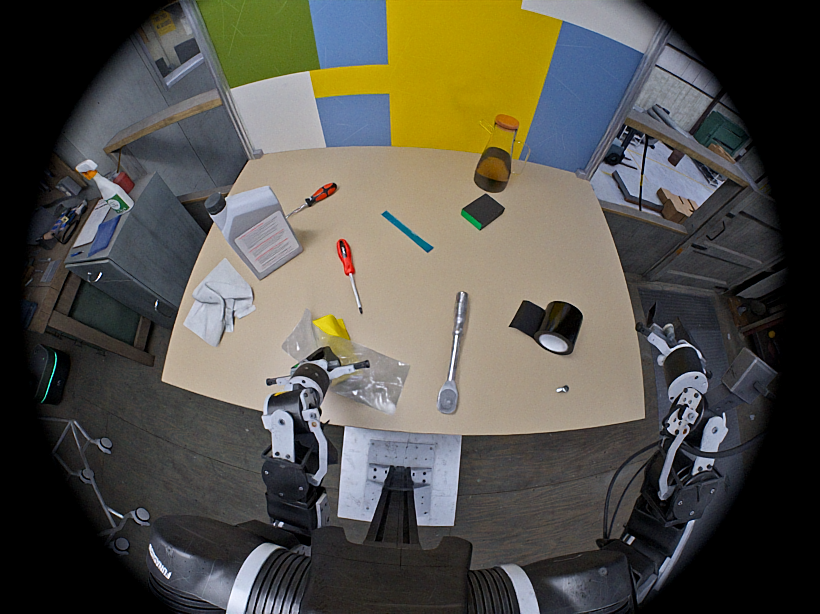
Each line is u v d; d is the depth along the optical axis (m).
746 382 0.119
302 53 0.515
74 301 0.752
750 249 0.949
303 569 0.128
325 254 0.671
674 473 0.163
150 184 0.741
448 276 0.645
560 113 0.623
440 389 0.533
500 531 1.015
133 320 1.210
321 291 0.631
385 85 0.630
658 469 0.196
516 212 0.729
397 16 0.427
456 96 0.647
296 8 0.385
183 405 1.238
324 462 0.287
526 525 1.017
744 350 0.127
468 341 0.584
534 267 0.657
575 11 0.326
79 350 1.316
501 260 0.664
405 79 0.609
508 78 0.561
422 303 0.619
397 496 0.426
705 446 0.143
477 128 0.743
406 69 0.578
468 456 1.186
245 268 0.659
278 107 0.681
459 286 0.635
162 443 1.127
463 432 0.510
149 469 1.043
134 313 1.219
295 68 0.558
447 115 0.713
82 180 0.661
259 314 0.608
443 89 0.630
